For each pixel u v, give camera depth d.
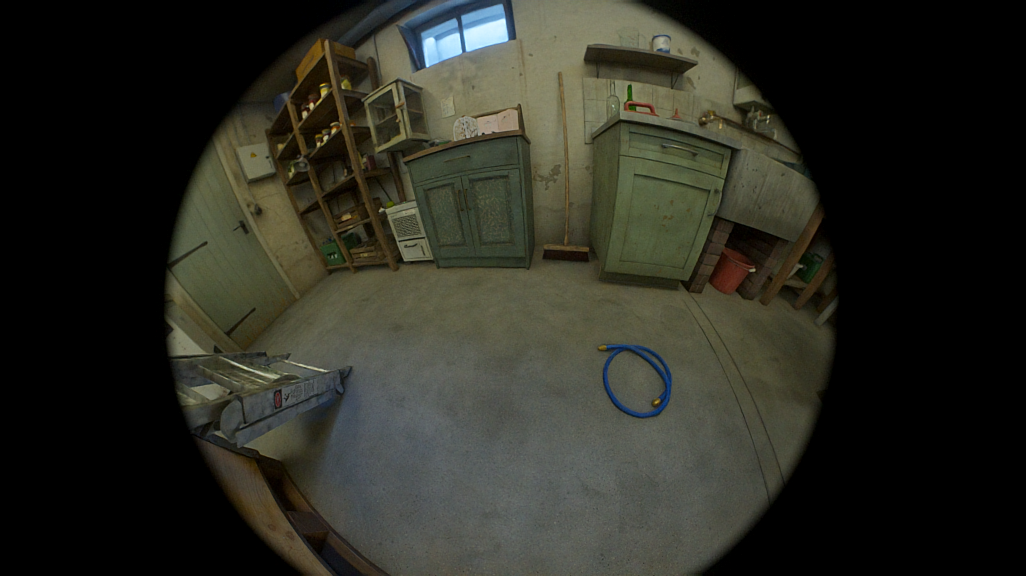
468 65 0.627
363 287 1.321
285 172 0.966
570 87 0.646
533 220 1.294
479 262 1.240
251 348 0.857
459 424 0.509
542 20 0.351
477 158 0.782
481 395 0.585
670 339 0.625
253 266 0.902
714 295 0.772
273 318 1.151
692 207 0.538
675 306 0.765
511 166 0.782
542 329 0.783
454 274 1.246
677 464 0.289
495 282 1.106
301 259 1.428
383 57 0.542
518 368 0.653
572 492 0.320
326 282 1.617
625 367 0.581
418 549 0.214
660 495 0.245
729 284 0.709
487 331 0.811
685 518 0.172
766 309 0.571
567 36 0.404
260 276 0.987
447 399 0.580
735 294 0.739
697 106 0.426
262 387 0.227
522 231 1.014
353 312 1.056
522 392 0.578
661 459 0.318
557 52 0.496
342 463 0.374
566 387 0.569
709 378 0.443
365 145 1.085
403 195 1.359
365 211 1.221
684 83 0.371
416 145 1.078
